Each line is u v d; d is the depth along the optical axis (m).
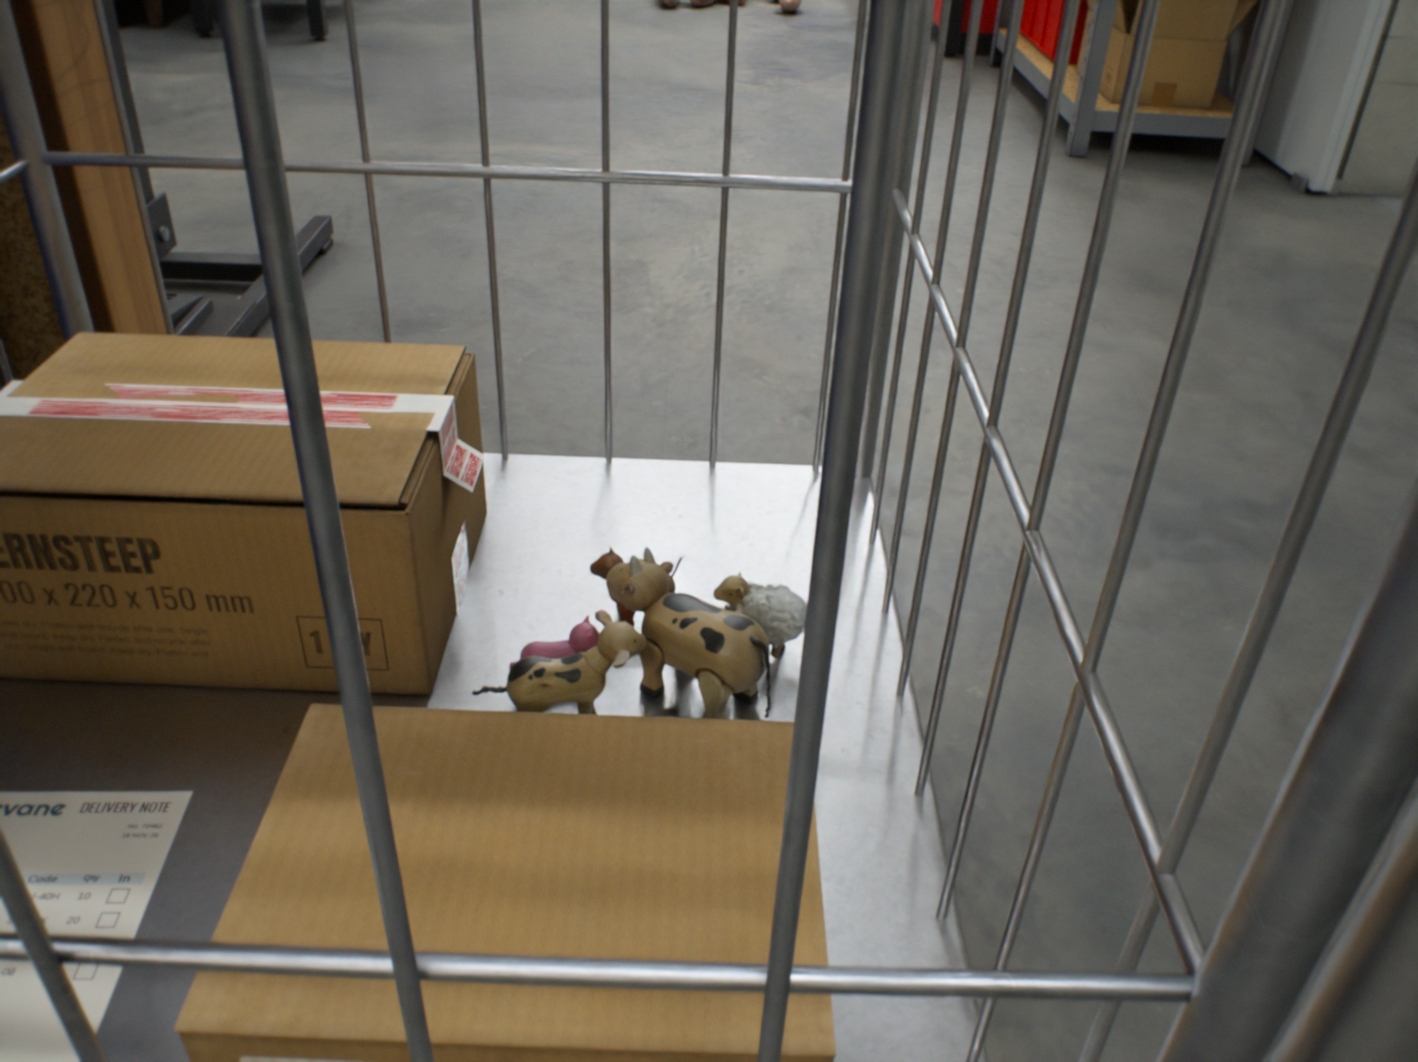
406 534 0.685
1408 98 2.257
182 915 0.607
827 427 0.155
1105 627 0.399
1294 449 1.431
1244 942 0.211
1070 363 0.441
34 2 0.845
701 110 2.672
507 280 1.777
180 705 0.739
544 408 1.439
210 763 0.698
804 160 2.370
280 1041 0.451
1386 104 2.264
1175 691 1.042
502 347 1.579
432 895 0.505
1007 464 0.529
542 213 2.038
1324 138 2.279
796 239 1.978
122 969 0.578
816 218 2.073
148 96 2.617
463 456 0.791
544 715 0.602
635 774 0.570
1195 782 0.315
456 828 0.537
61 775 0.685
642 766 0.575
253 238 1.888
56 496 0.831
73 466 0.691
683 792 0.562
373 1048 0.453
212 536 0.686
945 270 1.886
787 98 2.801
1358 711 0.178
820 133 2.548
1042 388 1.542
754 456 1.361
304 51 3.045
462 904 0.502
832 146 2.466
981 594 1.153
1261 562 1.220
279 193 0.138
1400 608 0.168
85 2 0.915
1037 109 2.822
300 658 0.739
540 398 1.460
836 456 0.156
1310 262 2.001
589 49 3.178
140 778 0.686
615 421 1.418
